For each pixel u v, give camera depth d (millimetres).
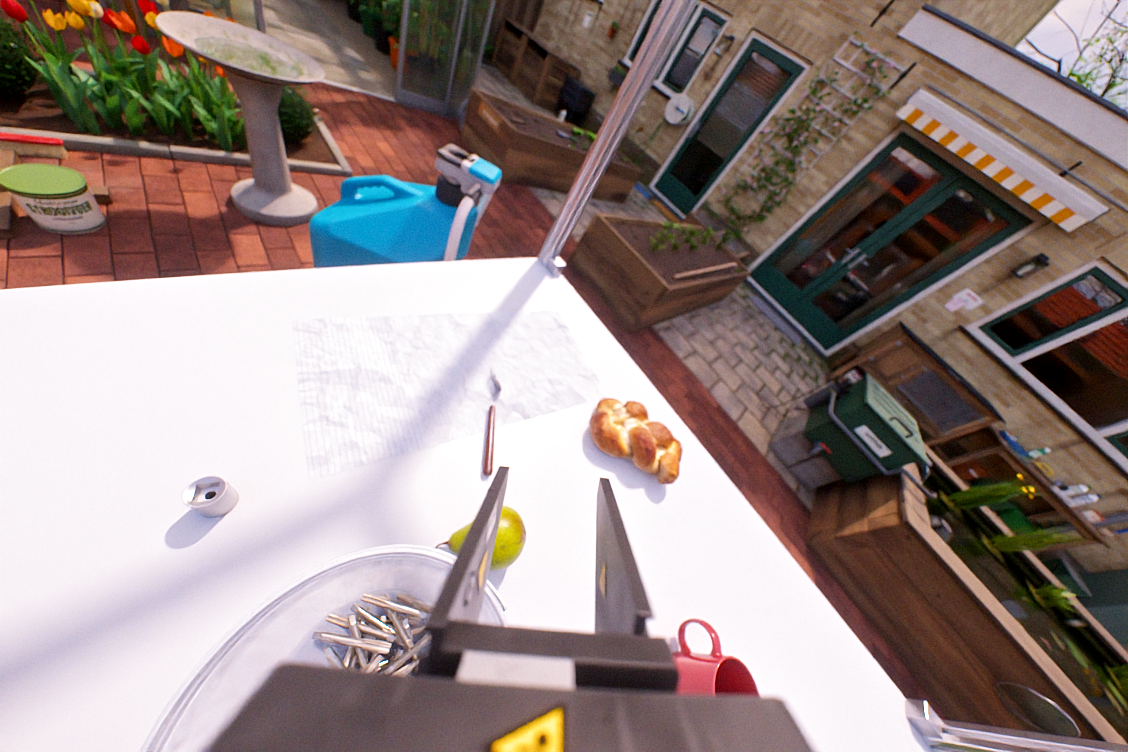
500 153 2638
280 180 1325
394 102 2761
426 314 596
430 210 906
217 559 289
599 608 106
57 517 254
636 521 541
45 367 304
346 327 502
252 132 1163
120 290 378
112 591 247
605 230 2133
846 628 615
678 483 641
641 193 4974
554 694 53
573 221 816
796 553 1691
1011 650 1252
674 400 2008
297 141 1715
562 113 5316
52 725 199
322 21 3197
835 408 1950
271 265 1256
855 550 1591
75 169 1084
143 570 262
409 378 502
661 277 2091
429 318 594
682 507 608
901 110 2994
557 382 651
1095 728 1114
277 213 1351
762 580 590
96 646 228
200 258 1124
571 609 412
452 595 68
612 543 102
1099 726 1134
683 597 496
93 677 219
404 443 440
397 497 396
